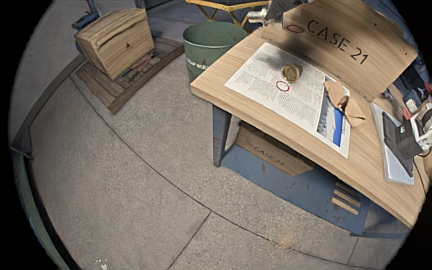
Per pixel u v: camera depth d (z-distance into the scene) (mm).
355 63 248
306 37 287
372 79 239
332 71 313
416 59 1906
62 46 961
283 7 120
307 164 580
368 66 225
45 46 705
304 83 286
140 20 910
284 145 616
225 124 389
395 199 162
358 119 232
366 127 249
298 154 587
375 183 186
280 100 256
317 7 205
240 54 314
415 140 140
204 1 778
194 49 720
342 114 257
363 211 646
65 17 740
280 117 240
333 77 315
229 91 258
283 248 677
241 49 324
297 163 622
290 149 609
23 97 658
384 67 190
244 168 791
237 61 300
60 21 709
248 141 727
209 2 765
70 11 748
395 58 150
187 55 815
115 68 1001
